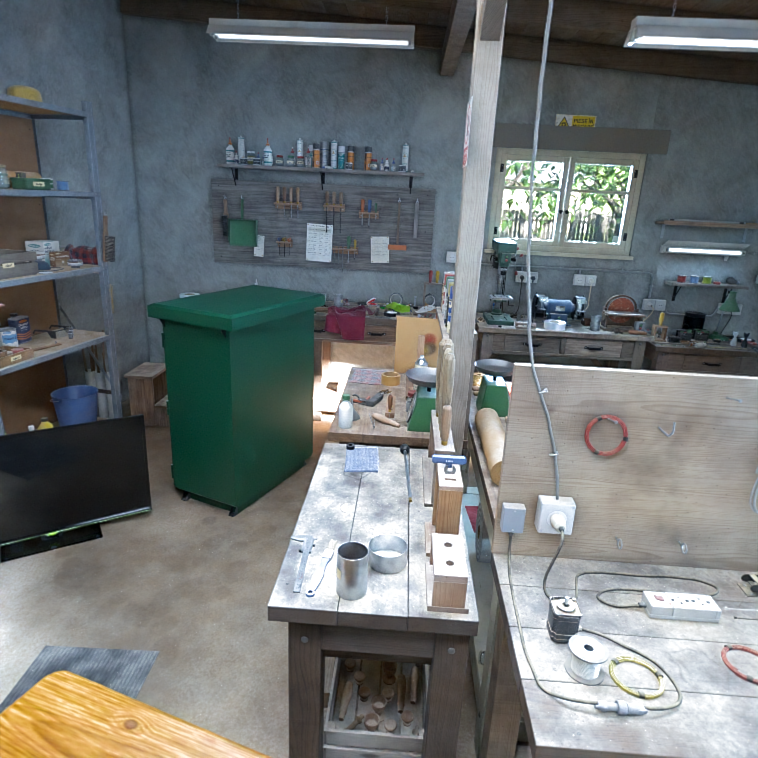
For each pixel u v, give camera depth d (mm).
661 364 4271
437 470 1520
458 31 3109
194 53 4290
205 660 2192
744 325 4680
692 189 4389
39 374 3816
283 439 3430
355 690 1818
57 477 2801
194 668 2153
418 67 4236
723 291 4607
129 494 3022
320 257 4669
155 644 2257
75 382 4192
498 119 4314
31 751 1021
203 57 4295
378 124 4370
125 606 2452
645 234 4507
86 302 4210
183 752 1033
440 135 4369
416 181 4480
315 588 1330
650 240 4519
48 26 3611
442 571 1267
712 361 4245
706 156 4313
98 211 3600
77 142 3953
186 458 3170
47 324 3835
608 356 4276
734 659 1177
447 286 2503
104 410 4227
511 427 1383
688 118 4242
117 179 4388
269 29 3375
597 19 3298
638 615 1291
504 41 4100
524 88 4241
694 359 4248
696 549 1456
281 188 4522
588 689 1087
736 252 4429
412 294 4751
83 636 2279
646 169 4363
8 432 3623
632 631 1242
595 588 1376
